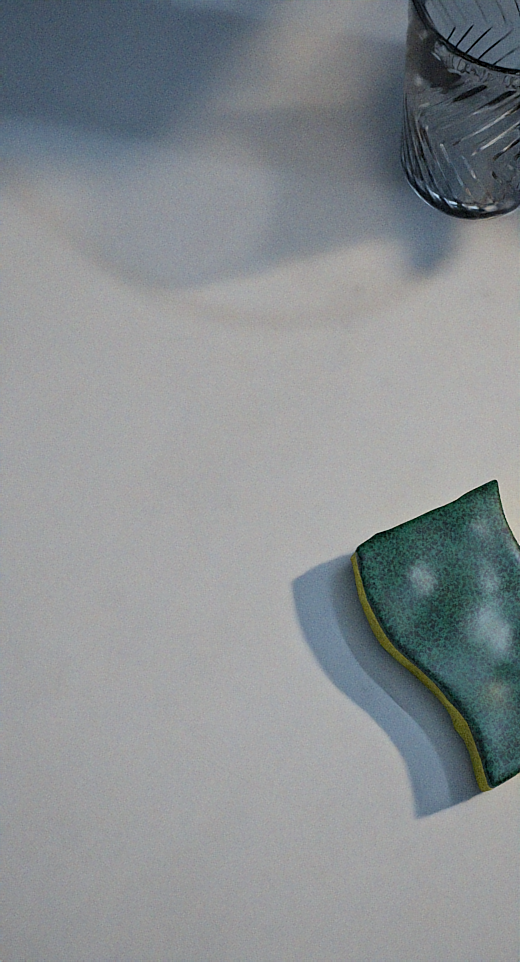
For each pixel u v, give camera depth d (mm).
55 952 469
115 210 562
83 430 531
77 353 541
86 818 485
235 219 560
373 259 554
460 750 492
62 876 478
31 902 475
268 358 540
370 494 523
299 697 499
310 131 573
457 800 486
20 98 580
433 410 533
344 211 561
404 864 479
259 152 570
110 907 475
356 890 476
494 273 552
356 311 547
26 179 567
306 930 472
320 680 501
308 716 496
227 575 513
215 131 573
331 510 521
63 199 563
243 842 482
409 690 499
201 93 580
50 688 500
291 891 476
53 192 564
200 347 542
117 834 483
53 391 536
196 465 527
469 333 544
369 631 506
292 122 575
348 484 524
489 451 528
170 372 539
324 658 503
